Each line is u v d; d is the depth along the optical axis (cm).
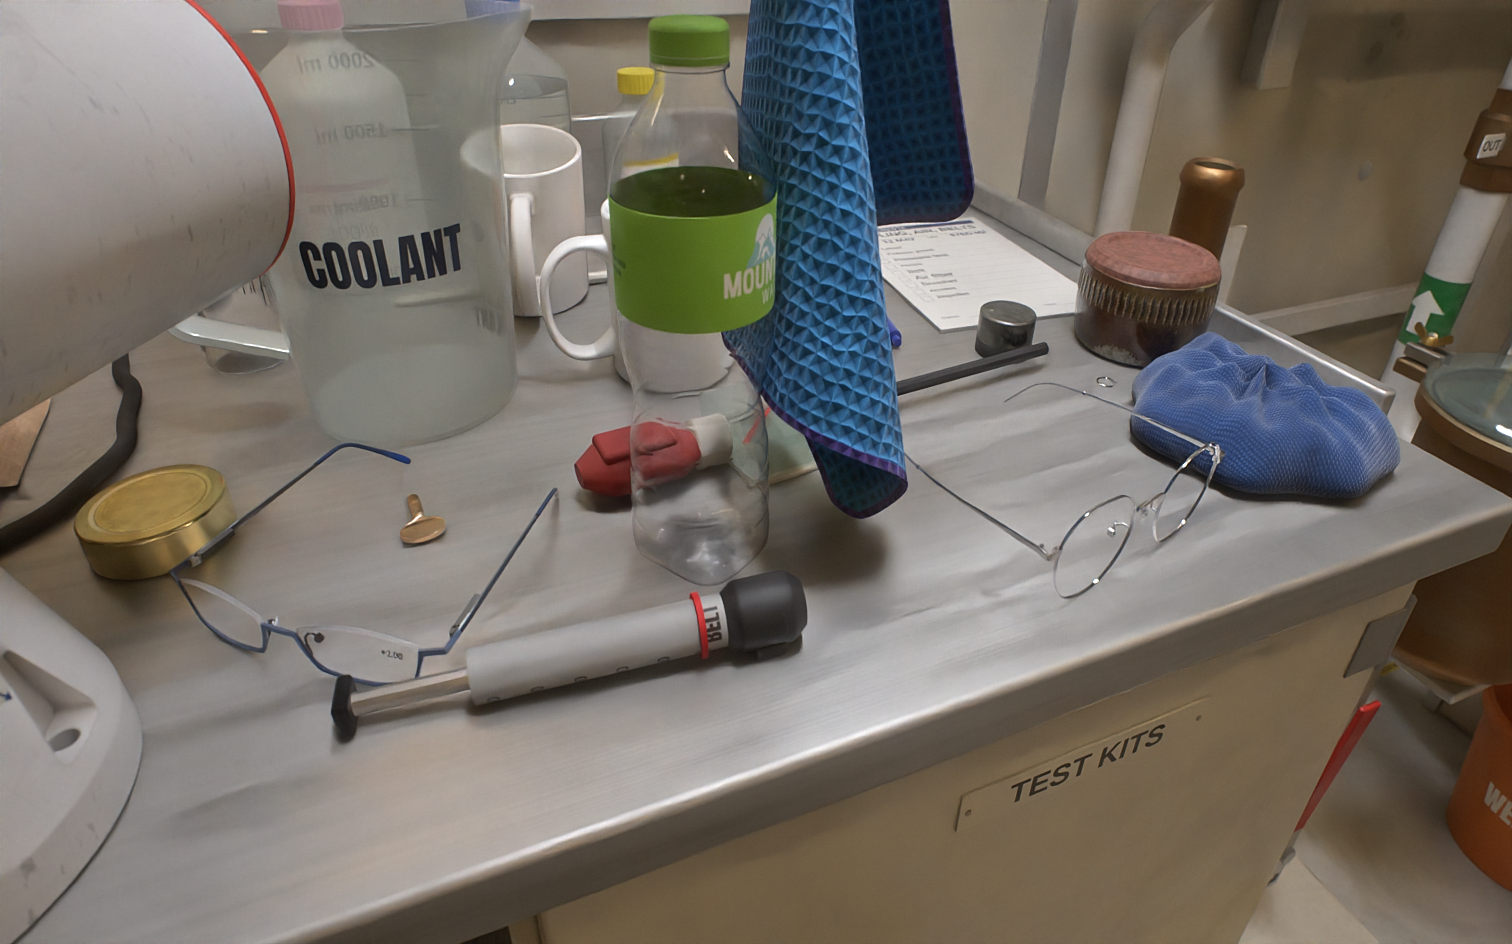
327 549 39.5
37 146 25.1
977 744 34.6
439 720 31.7
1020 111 93.7
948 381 52.1
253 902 25.9
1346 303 126.1
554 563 39.1
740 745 31.1
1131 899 54.9
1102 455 47.6
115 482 43.4
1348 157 117.7
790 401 34.7
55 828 25.5
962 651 35.1
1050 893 49.7
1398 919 108.4
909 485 44.8
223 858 27.0
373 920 25.9
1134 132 91.8
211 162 31.0
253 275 36.3
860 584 38.4
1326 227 122.6
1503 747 107.6
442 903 26.7
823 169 32.2
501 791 29.3
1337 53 108.1
